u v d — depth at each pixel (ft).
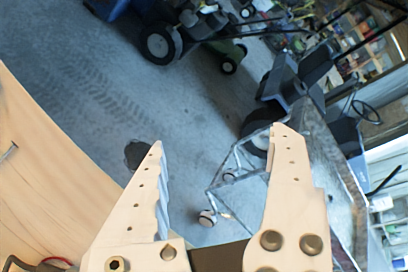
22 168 0.588
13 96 0.640
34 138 0.645
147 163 0.316
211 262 0.174
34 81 3.331
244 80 7.799
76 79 3.880
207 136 5.462
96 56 4.356
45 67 3.547
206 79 6.383
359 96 9.576
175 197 4.243
